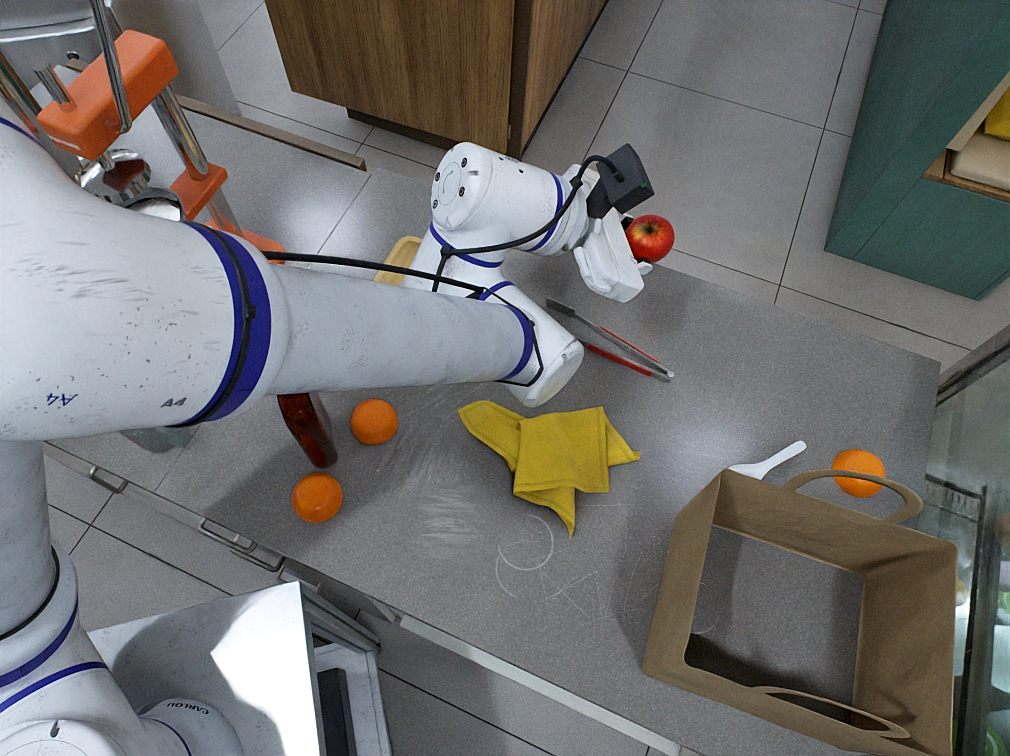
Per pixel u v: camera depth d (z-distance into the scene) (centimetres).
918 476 99.0
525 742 162.1
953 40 179.3
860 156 230.4
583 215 80.1
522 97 215.0
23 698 63.5
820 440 101.5
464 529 95.0
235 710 87.3
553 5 206.8
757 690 67.5
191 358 31.6
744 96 264.8
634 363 105.8
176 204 95.4
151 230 31.1
